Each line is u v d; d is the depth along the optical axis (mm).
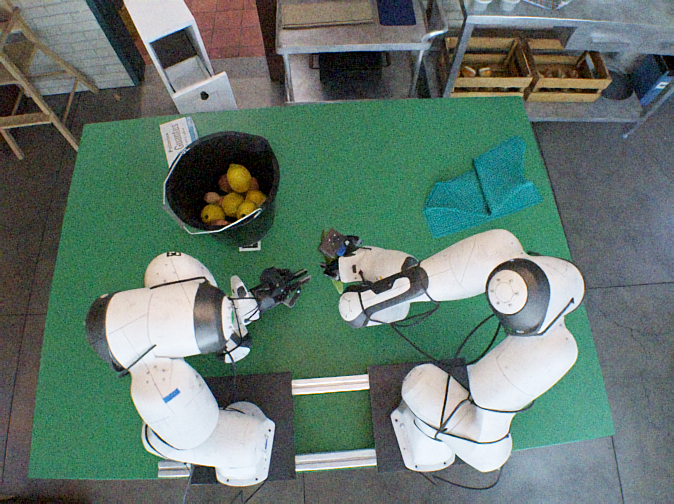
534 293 575
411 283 788
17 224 2234
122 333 544
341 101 1911
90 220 1380
